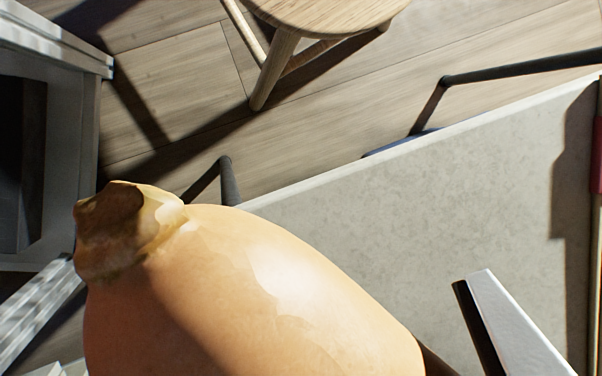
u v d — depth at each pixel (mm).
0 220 759
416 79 1084
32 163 795
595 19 1126
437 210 336
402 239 335
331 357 54
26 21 539
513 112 335
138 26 988
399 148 332
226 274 53
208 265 53
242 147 1047
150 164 1024
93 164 880
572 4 1114
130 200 55
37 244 868
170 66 1005
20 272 1014
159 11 990
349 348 56
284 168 1066
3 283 1012
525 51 1112
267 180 1064
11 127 745
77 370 1001
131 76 997
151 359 50
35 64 832
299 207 321
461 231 340
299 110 1055
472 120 340
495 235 344
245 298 52
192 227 56
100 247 54
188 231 56
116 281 54
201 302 51
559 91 340
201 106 1024
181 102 1017
